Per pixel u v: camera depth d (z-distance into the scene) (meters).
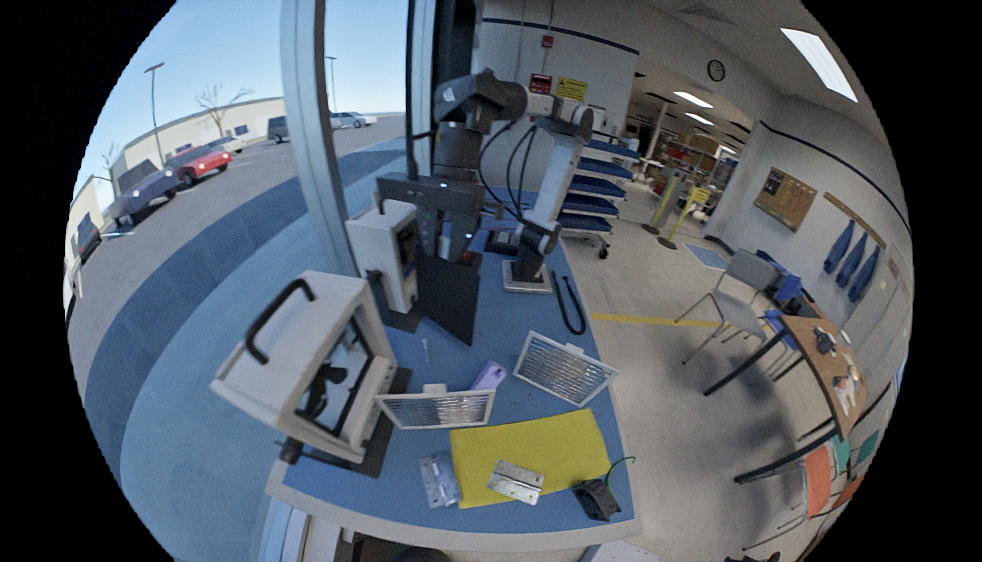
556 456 0.314
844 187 0.823
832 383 0.354
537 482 0.279
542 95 0.294
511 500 0.261
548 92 2.233
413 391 0.382
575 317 0.561
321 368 0.226
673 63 1.749
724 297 1.227
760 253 2.235
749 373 1.239
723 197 2.866
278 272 1.635
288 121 0.407
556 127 0.383
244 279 1.513
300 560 0.276
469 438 0.329
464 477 0.282
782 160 1.800
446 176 0.264
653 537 0.564
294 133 0.430
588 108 0.343
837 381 0.331
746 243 2.699
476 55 2.582
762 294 2.197
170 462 0.371
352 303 0.217
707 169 3.529
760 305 1.984
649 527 0.606
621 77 2.027
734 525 0.468
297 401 0.143
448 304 0.381
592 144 1.553
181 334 0.970
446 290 0.368
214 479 0.475
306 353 0.163
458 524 0.230
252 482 0.564
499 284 0.630
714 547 0.416
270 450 0.709
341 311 0.202
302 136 0.438
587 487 0.238
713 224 3.145
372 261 0.382
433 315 0.426
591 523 0.232
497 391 0.399
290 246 1.938
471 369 0.429
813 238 1.479
